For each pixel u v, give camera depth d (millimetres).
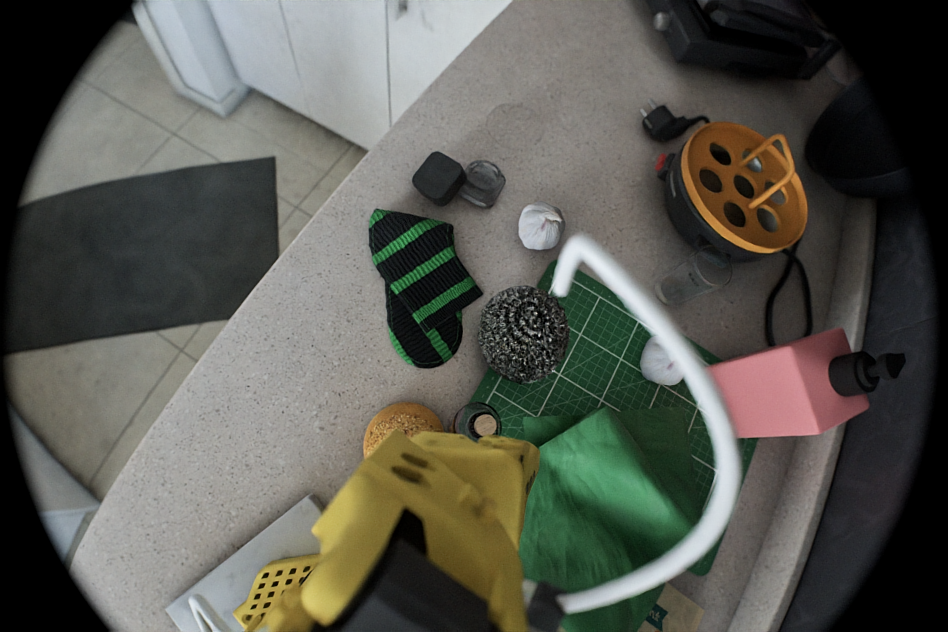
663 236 475
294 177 1403
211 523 332
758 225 421
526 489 187
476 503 129
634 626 318
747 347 453
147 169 1333
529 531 359
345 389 379
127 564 310
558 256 447
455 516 120
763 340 459
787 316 474
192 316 1228
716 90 562
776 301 477
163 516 327
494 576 115
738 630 354
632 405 412
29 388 1086
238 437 354
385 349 394
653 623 336
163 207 1302
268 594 296
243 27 1099
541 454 371
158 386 1163
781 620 329
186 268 1263
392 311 400
